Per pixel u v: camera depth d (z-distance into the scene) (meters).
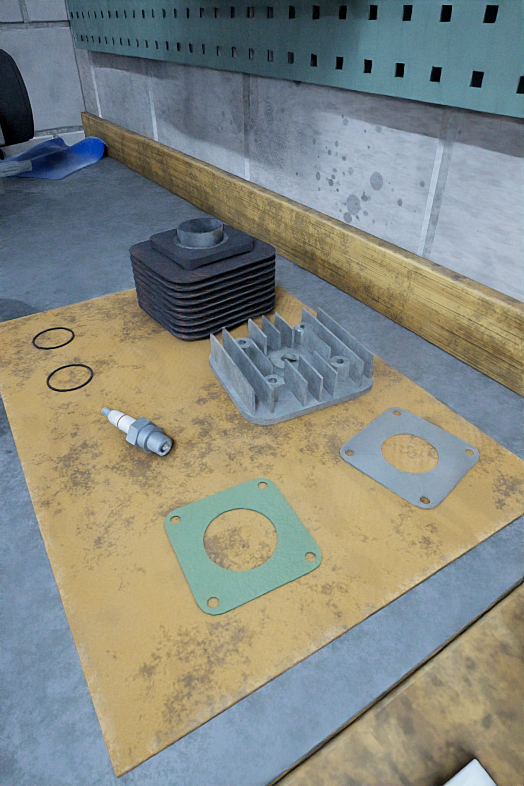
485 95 0.342
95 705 0.227
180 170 0.803
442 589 0.276
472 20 0.331
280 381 0.386
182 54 0.666
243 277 0.467
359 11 0.405
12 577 0.284
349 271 0.537
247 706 0.230
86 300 0.543
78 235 0.708
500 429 0.379
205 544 0.296
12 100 0.775
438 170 0.428
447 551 0.290
